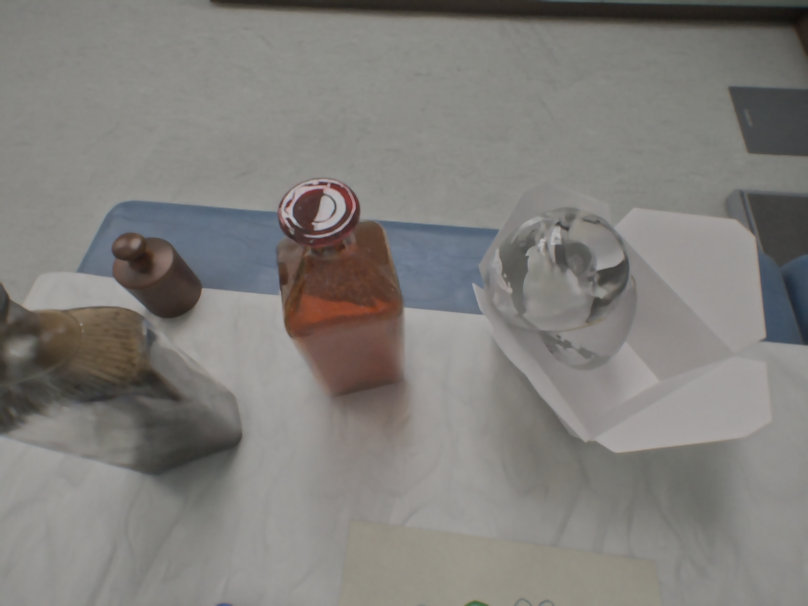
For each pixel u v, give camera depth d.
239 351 0.393
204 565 0.319
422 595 0.306
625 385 0.369
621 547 0.316
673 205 1.481
